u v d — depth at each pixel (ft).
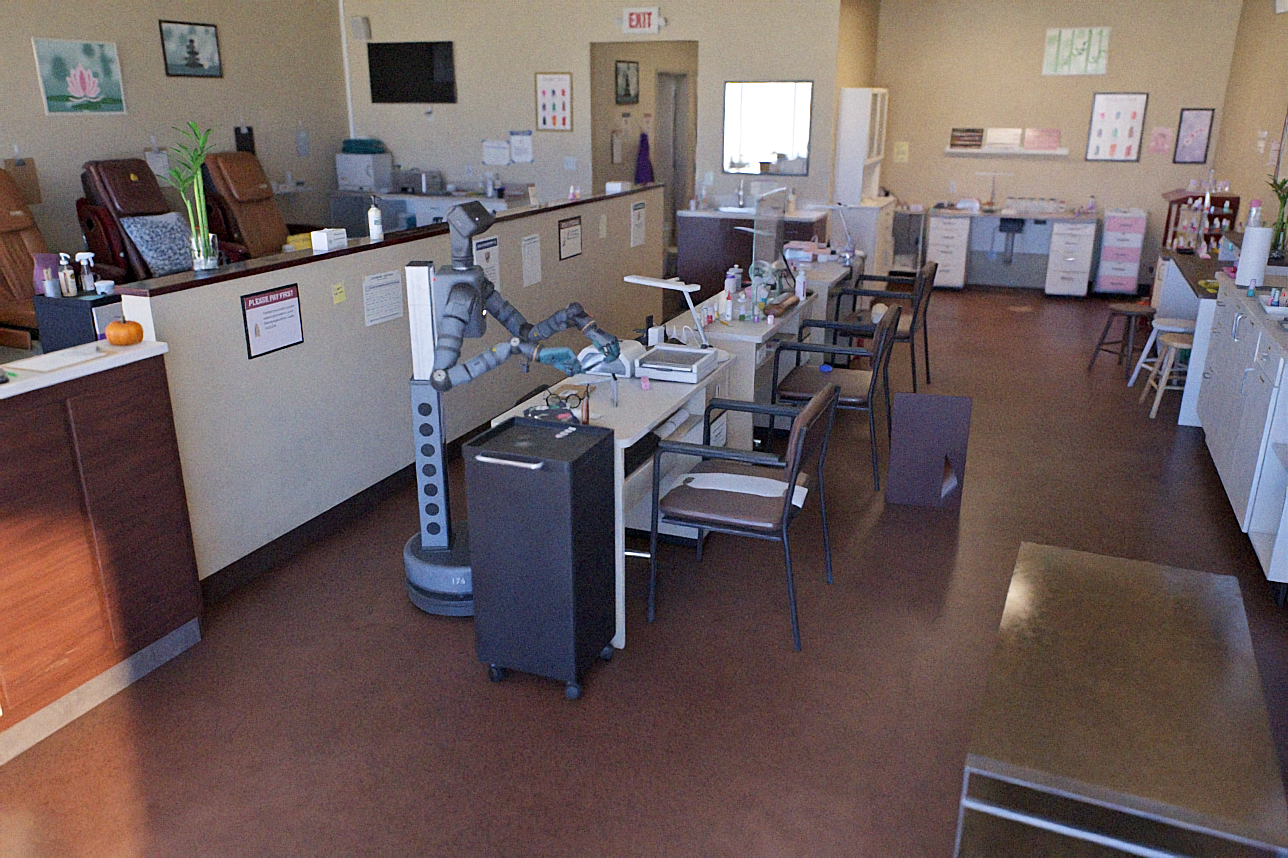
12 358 19.639
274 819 8.477
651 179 33.660
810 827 8.398
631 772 9.079
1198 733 7.239
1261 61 24.232
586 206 20.579
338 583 12.603
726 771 9.095
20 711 9.224
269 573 12.864
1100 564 9.869
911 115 32.375
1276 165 20.701
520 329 11.796
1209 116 29.331
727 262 27.911
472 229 10.533
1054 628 8.672
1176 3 28.825
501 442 10.009
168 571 10.607
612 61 30.859
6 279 19.867
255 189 26.055
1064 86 30.510
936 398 14.480
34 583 9.157
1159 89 29.615
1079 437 18.115
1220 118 29.266
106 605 9.951
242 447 12.324
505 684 10.438
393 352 14.991
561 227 19.572
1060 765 6.887
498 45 30.325
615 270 22.376
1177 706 7.560
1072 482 15.984
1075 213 30.551
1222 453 15.333
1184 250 23.035
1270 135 22.054
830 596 12.301
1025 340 25.407
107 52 24.388
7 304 19.549
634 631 11.483
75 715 9.845
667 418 12.699
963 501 15.218
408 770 9.099
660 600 12.194
